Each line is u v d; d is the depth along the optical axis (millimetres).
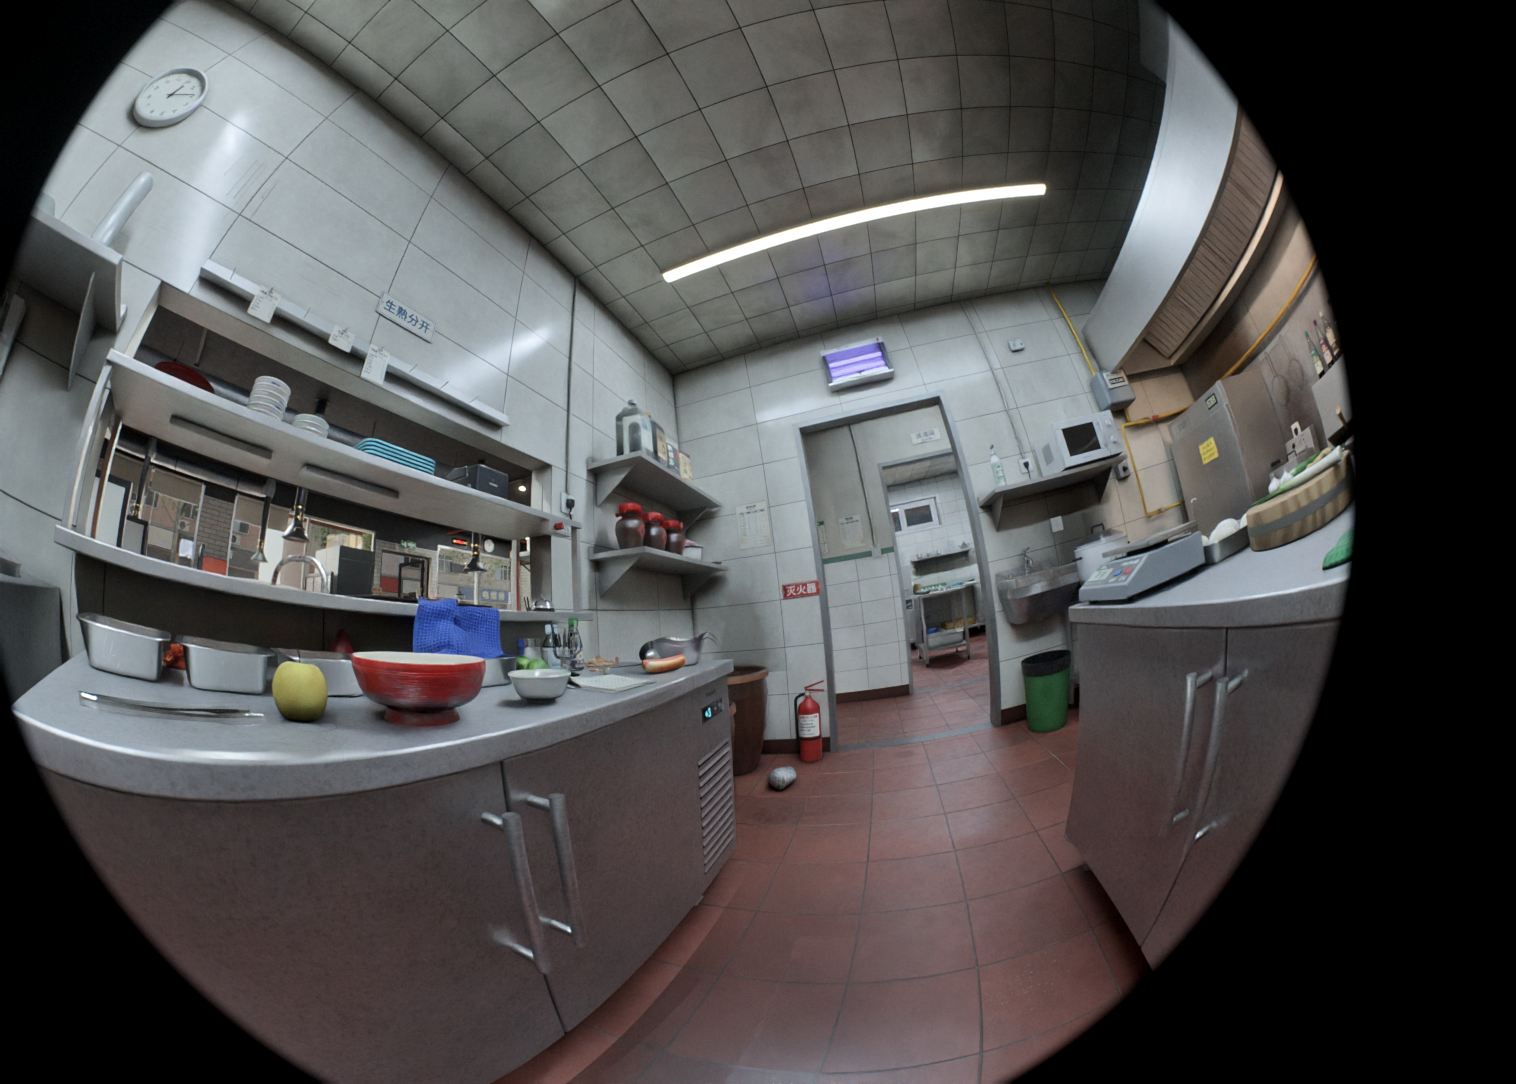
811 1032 261
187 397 442
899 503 6711
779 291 2428
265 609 643
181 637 303
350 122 859
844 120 1277
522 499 6826
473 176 1471
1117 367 1532
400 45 742
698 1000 423
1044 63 603
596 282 2283
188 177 364
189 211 411
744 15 849
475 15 730
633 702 707
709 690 1077
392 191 1092
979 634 5167
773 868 1000
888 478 6423
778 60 1035
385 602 789
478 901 314
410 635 1003
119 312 270
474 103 1116
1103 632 539
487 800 400
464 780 384
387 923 204
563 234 1912
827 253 2100
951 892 590
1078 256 1681
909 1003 255
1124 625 460
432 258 1281
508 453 1610
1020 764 1147
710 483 2937
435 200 1294
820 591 2412
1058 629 1649
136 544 1785
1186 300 942
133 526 1775
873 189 1631
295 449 730
